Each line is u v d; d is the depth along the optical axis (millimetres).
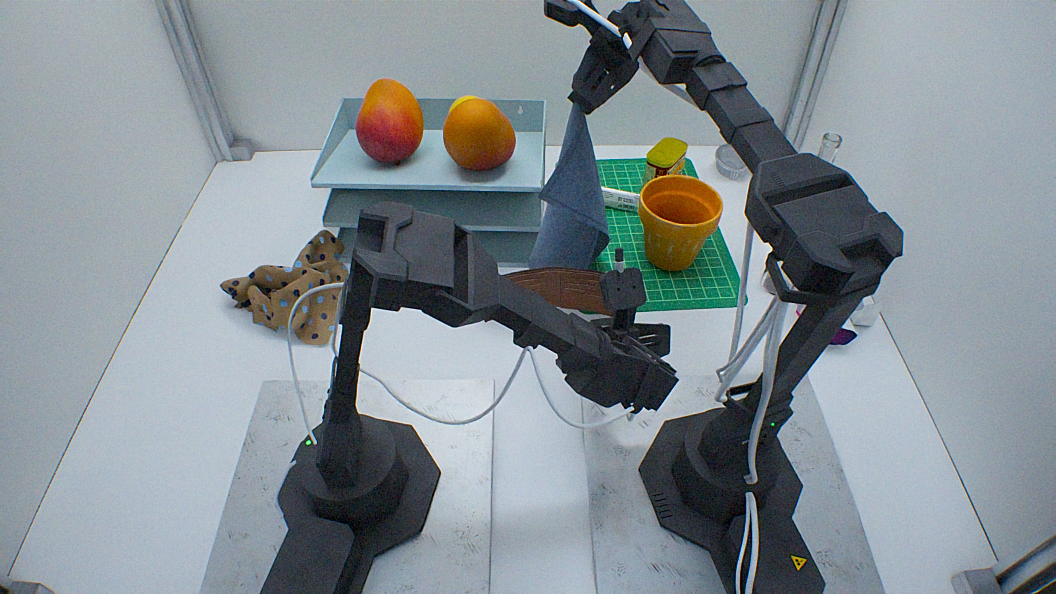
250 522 797
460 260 580
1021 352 742
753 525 717
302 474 756
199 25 1190
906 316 995
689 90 627
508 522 820
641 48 637
